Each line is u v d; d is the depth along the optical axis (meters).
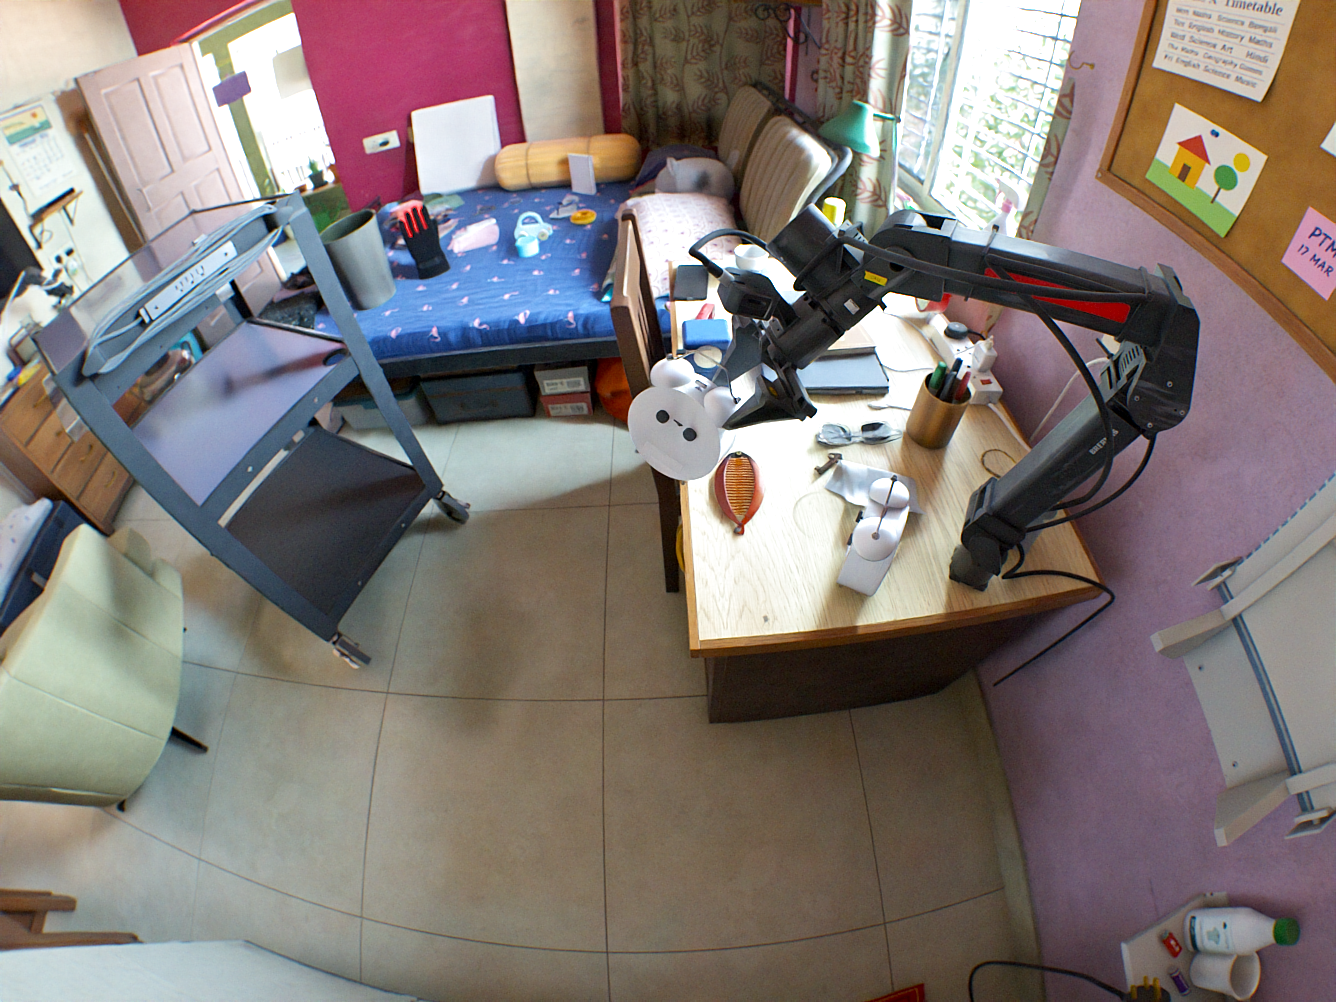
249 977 0.408
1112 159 0.537
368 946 0.695
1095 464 0.396
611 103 2.160
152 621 0.874
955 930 0.753
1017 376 0.906
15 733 0.359
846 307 0.437
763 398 0.463
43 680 0.449
